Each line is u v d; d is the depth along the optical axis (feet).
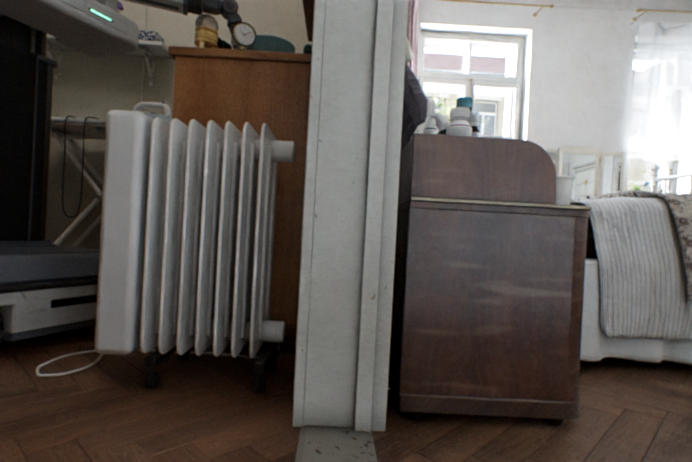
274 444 2.374
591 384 3.679
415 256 2.731
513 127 15.905
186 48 4.081
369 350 2.556
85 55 8.388
